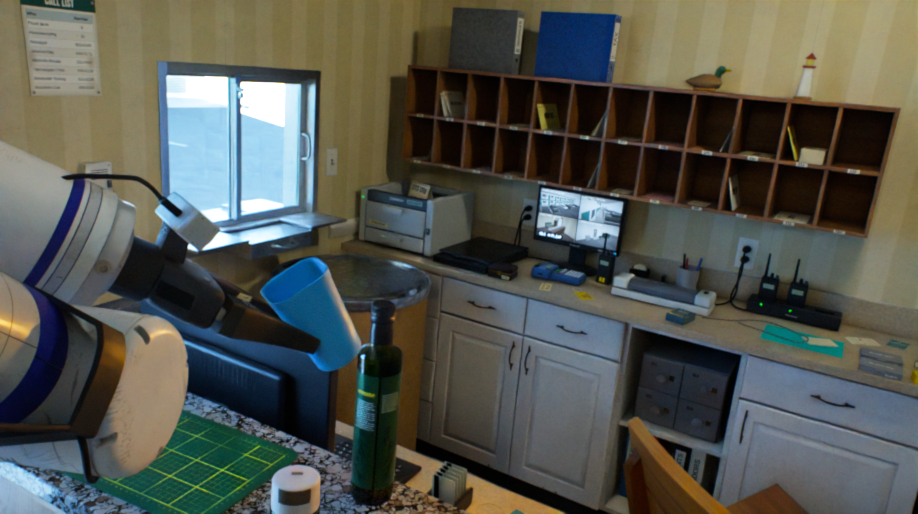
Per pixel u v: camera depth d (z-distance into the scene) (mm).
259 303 693
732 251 2711
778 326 2462
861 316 2516
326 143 2828
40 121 1854
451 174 3272
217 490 1001
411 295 2417
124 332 419
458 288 2811
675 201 2548
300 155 2772
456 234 3079
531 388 2729
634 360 2639
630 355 2568
